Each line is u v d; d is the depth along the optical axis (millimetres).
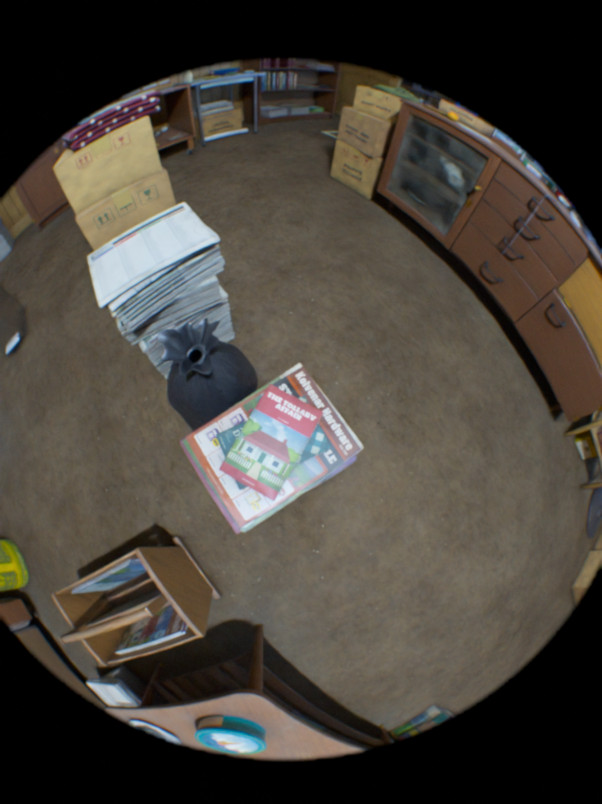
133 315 593
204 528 850
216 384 667
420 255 1188
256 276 1100
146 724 256
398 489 901
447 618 762
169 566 632
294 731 301
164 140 1263
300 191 1290
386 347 1034
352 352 1022
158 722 277
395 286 1117
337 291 1093
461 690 610
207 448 545
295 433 522
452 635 735
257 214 1216
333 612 784
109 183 461
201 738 232
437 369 1021
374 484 904
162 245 542
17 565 668
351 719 610
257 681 457
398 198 1074
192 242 545
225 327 938
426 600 790
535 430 972
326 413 571
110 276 521
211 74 810
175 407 756
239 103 1461
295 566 828
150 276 543
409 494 897
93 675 597
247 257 1129
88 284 1093
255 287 1084
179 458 906
